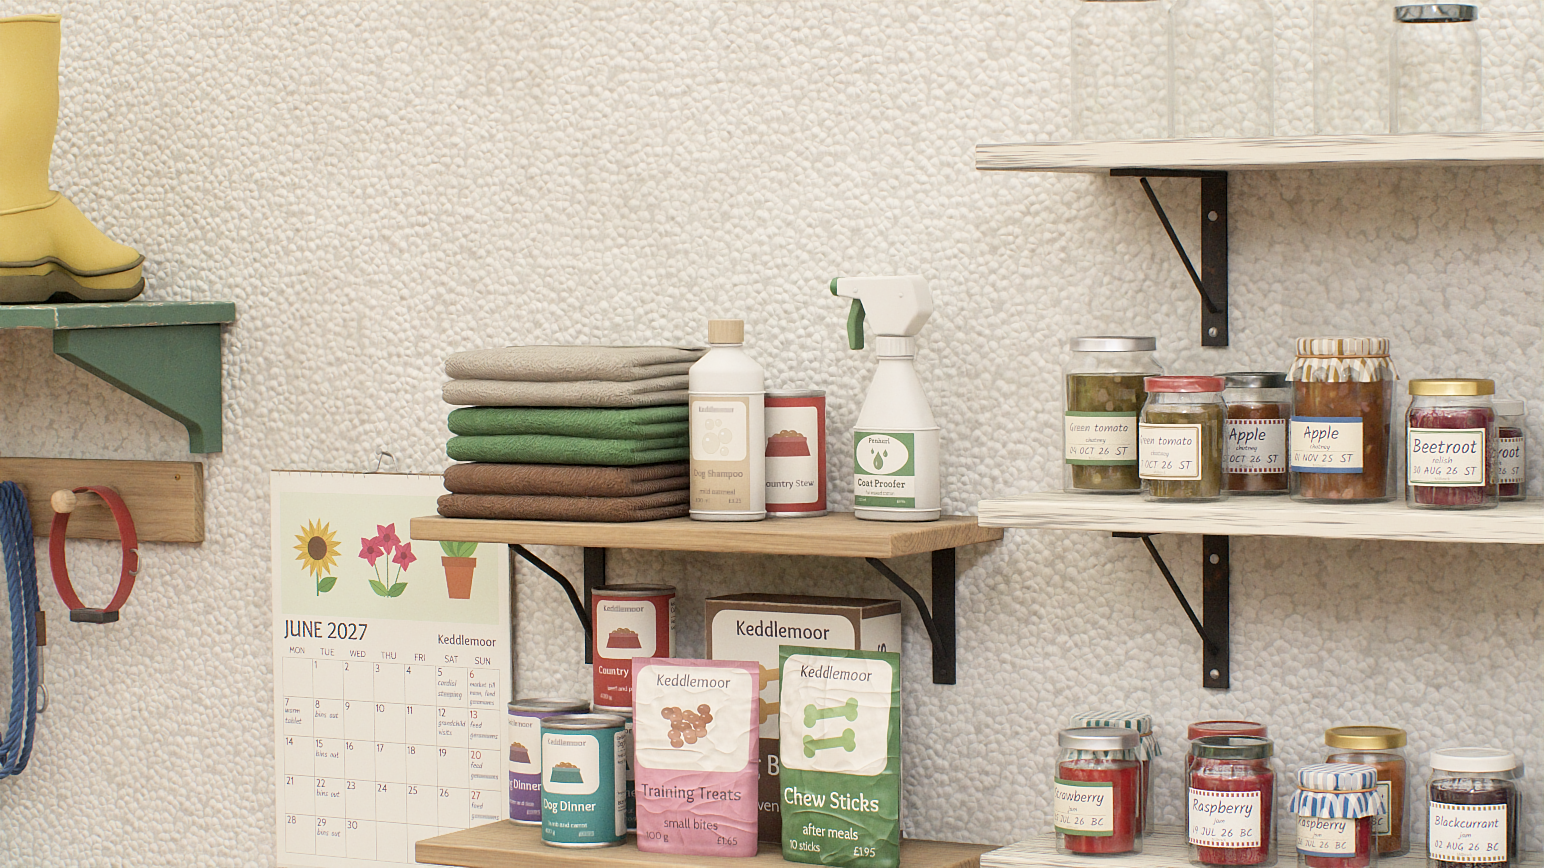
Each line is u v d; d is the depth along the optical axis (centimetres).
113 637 376.8
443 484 330.7
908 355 321.5
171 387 361.1
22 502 377.2
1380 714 309.4
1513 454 294.0
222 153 367.0
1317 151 286.8
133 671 375.7
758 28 336.0
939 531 314.8
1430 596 306.7
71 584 379.2
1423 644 307.2
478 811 353.6
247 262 366.0
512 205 350.1
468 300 353.1
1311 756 312.6
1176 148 292.7
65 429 378.6
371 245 358.5
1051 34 321.5
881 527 314.5
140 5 371.3
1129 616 320.4
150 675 374.6
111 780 377.8
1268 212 312.3
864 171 331.3
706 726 322.6
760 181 336.6
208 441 366.2
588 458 323.5
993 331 325.6
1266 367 313.0
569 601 349.0
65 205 356.9
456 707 354.3
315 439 362.9
